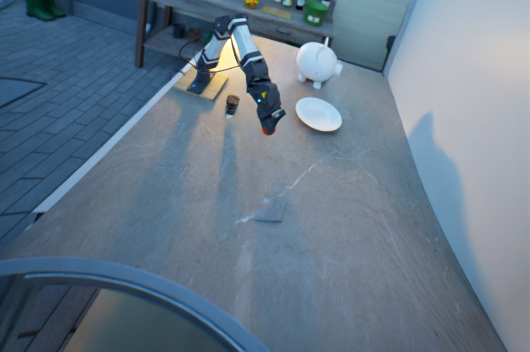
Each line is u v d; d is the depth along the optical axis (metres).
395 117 1.461
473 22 1.039
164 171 0.887
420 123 1.230
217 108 1.231
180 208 0.792
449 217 0.917
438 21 1.344
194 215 0.783
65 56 2.513
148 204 0.785
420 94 1.317
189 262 0.701
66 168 1.633
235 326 0.663
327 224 0.845
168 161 0.926
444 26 1.269
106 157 0.884
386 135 1.308
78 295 1.302
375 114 1.450
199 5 2.365
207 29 3.007
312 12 2.259
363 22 2.717
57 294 1.311
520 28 0.805
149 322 1.081
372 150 1.195
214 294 0.675
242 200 0.858
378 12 2.668
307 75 1.524
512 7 0.854
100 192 0.796
